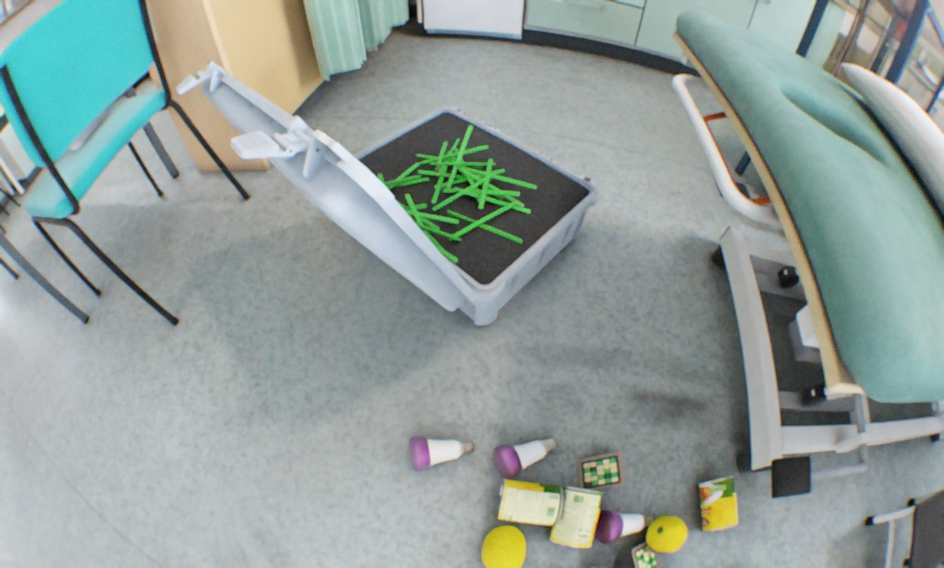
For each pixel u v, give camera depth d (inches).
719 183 11.86
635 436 26.66
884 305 5.35
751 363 26.57
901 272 5.52
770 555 19.78
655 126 49.72
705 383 28.83
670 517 21.03
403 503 23.99
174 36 24.74
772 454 20.97
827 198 7.55
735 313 32.63
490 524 23.34
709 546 21.27
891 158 9.76
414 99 51.06
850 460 23.01
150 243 36.60
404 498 24.19
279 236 36.74
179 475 23.08
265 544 21.25
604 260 35.61
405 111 49.17
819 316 7.79
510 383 29.08
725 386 28.59
